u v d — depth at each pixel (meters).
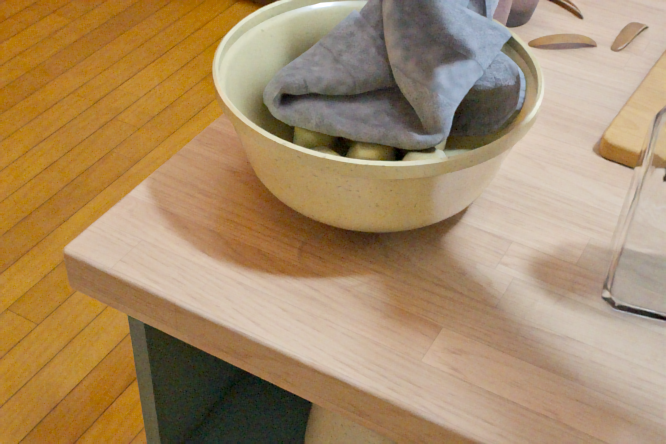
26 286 1.975
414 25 0.775
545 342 0.683
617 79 0.954
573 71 0.963
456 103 0.751
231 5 2.907
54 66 2.611
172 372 0.878
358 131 0.770
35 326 1.893
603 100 0.924
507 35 0.776
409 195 0.677
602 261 0.750
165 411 0.893
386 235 0.764
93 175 2.259
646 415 0.637
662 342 0.688
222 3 2.914
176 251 0.740
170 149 2.348
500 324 0.695
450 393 0.645
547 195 0.810
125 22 2.805
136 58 2.658
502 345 0.680
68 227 2.117
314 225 0.770
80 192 2.210
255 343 0.679
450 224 0.777
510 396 0.645
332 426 0.828
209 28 2.798
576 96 0.928
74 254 0.735
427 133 0.775
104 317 1.918
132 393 1.776
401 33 0.770
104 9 2.859
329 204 0.696
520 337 0.686
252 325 0.685
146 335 0.810
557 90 0.935
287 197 0.720
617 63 0.978
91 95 2.512
